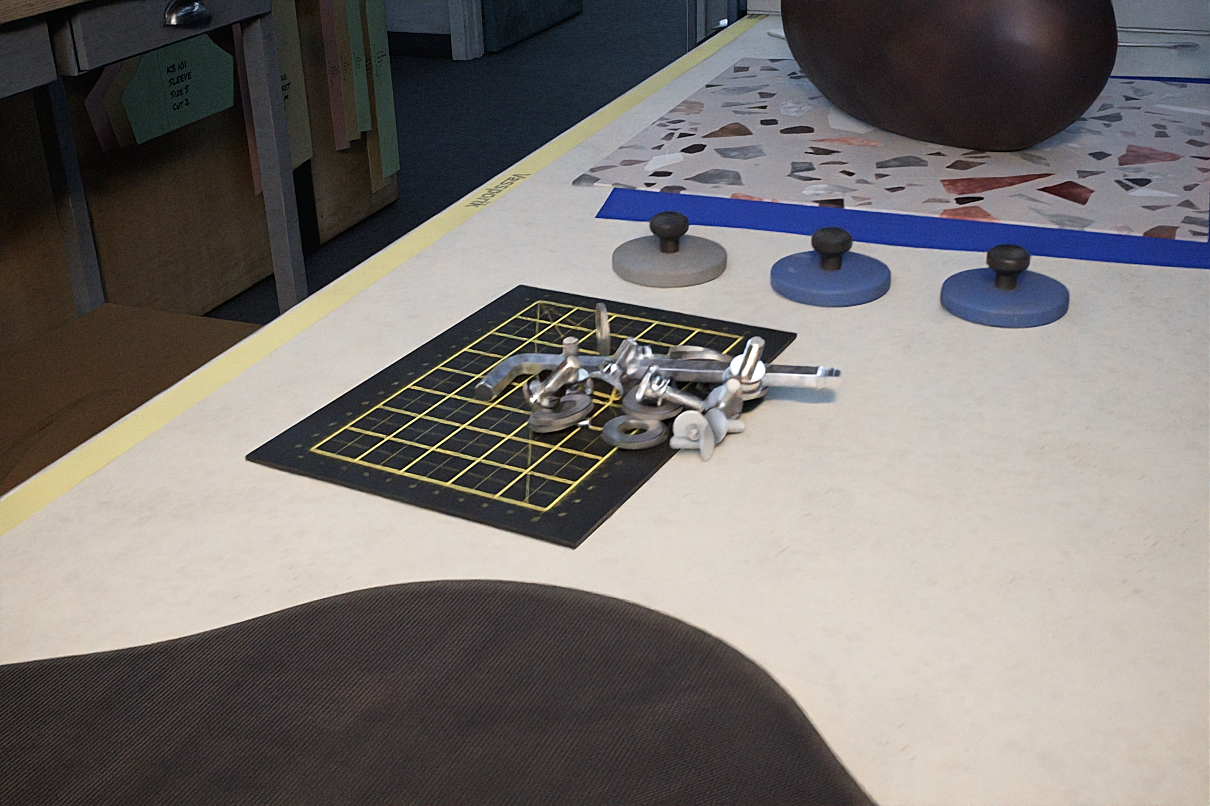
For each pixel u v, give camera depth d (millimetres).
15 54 1801
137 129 2702
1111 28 991
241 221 3240
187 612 544
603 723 446
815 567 560
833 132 1126
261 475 643
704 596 544
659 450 645
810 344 757
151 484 638
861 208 954
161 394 725
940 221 930
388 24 5587
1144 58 1342
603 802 414
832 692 488
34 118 2606
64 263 2730
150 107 2727
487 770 428
